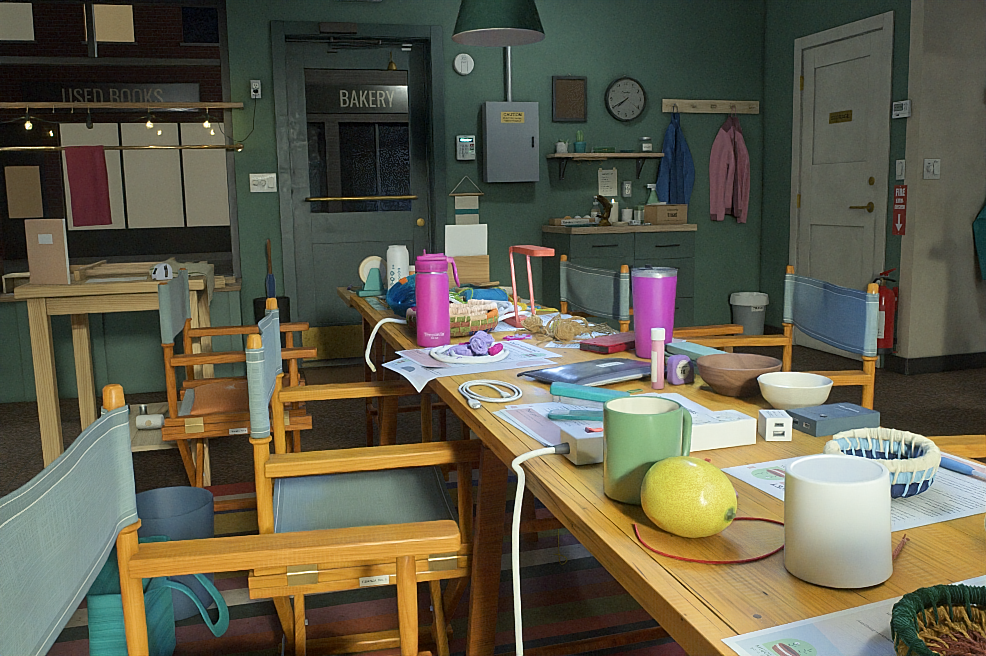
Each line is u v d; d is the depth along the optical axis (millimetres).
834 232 5460
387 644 2005
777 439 1051
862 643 571
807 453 1001
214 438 3840
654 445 827
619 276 2575
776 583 667
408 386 1928
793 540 676
